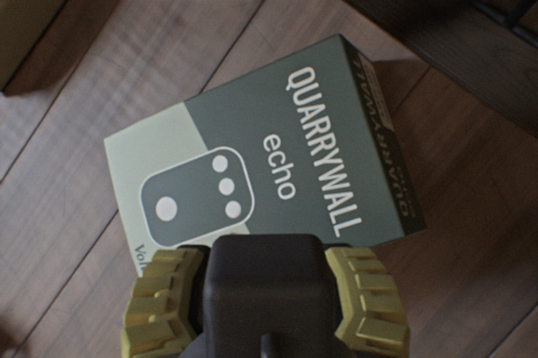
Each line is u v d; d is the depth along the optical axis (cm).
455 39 107.1
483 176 32.8
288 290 10.8
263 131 30.2
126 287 40.6
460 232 33.1
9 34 40.8
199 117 31.5
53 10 42.0
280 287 10.9
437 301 33.5
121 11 41.1
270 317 10.9
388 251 34.5
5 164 44.3
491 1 105.2
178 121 31.9
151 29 40.3
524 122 103.0
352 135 28.6
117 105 41.1
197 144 31.5
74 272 42.1
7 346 43.8
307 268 11.3
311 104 29.3
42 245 43.0
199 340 14.1
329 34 36.0
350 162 28.6
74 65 42.4
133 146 32.9
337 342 14.1
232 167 30.8
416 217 31.4
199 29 39.0
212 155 31.2
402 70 34.4
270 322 11.0
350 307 17.7
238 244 12.4
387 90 34.7
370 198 28.2
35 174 43.4
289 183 29.6
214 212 31.1
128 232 32.8
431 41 108.5
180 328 16.5
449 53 107.4
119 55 41.1
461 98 33.3
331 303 11.0
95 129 41.7
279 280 10.9
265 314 10.9
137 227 32.6
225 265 11.5
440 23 108.1
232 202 30.7
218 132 31.1
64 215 42.4
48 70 43.1
